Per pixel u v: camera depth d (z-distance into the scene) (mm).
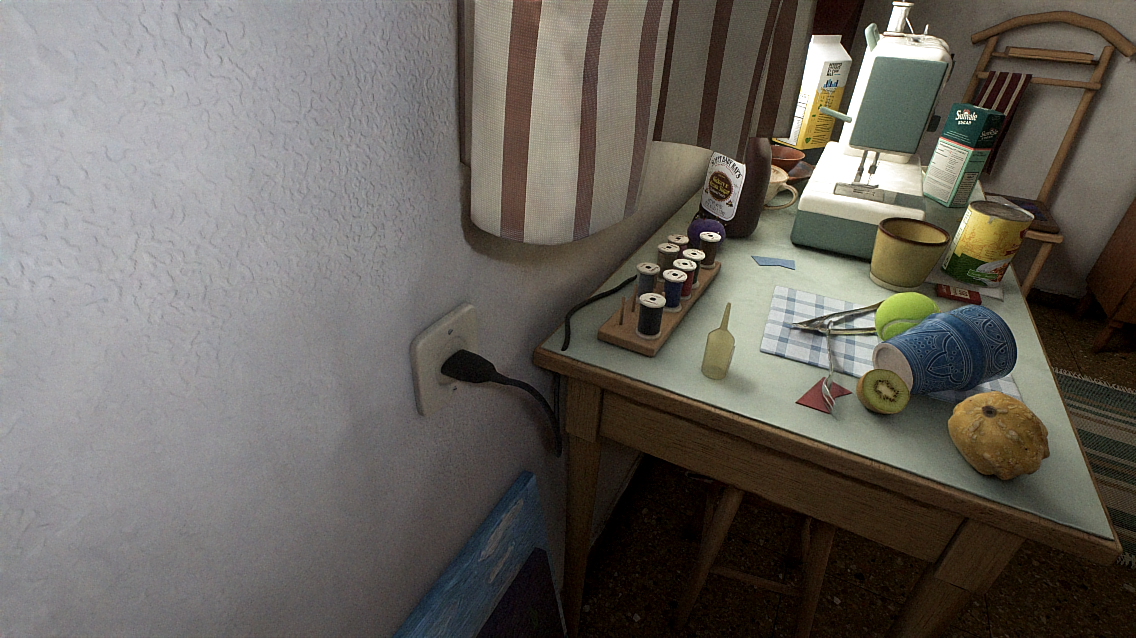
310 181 323
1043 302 2381
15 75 200
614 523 1347
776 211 1029
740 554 1290
